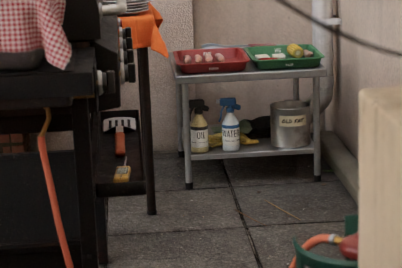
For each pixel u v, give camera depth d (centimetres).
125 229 365.4
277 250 340.2
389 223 141.9
